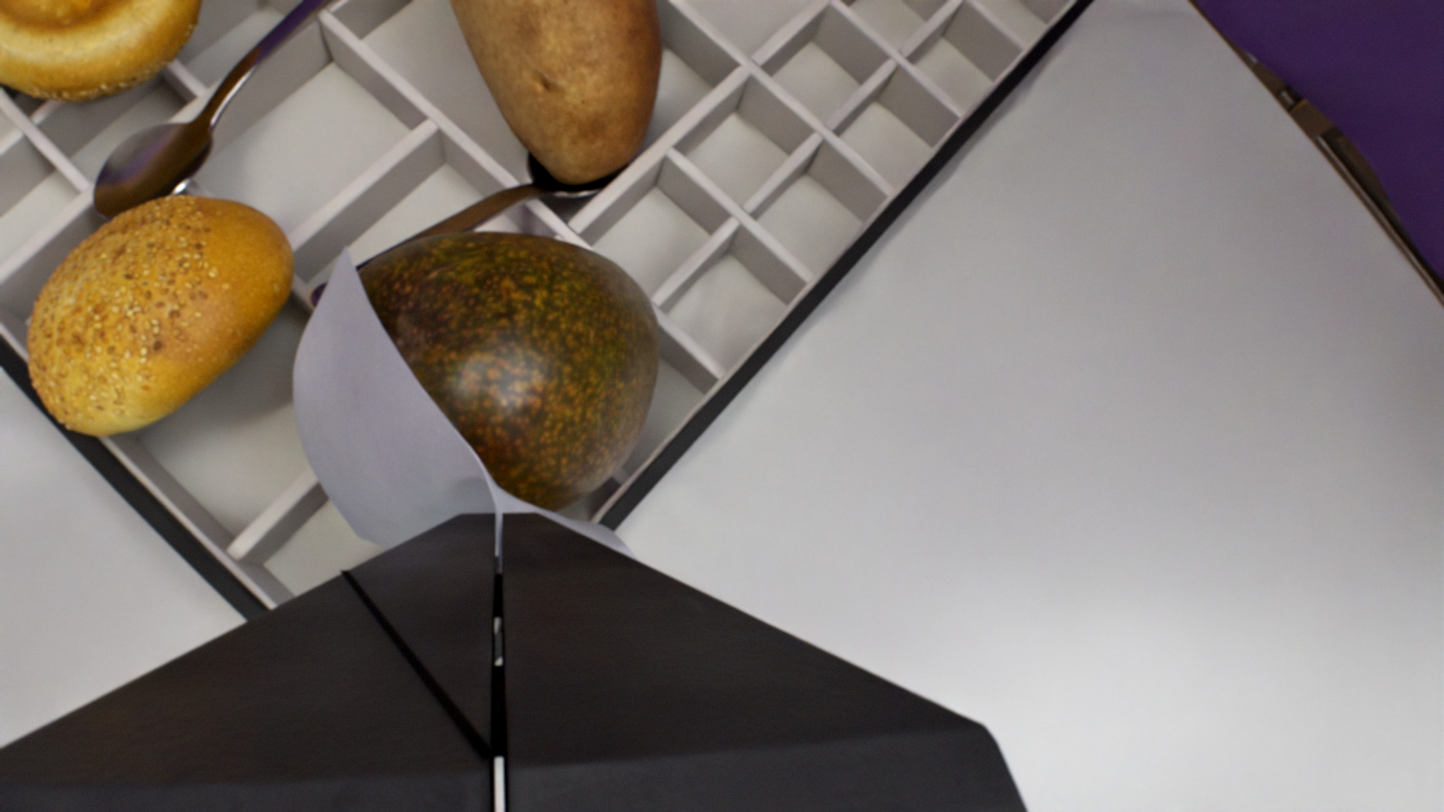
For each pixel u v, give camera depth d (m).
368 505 0.179
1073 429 0.325
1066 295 0.337
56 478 0.248
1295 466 0.345
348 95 0.282
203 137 0.243
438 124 0.263
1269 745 0.315
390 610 0.067
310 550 0.250
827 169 0.303
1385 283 0.379
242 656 0.053
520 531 0.107
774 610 0.286
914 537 0.302
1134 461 0.328
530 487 0.181
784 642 0.060
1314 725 0.321
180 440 0.249
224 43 0.277
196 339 0.197
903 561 0.300
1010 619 0.303
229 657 0.053
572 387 0.179
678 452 0.246
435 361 0.167
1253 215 0.369
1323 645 0.330
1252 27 0.379
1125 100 0.366
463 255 0.179
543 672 0.052
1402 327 0.376
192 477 0.247
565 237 0.264
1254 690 0.318
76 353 0.189
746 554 0.288
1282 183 0.377
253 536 0.227
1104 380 0.333
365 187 0.254
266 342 0.260
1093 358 0.334
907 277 0.324
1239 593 0.326
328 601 0.069
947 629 0.298
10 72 0.209
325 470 0.193
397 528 0.183
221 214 0.212
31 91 0.217
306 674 0.050
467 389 0.167
